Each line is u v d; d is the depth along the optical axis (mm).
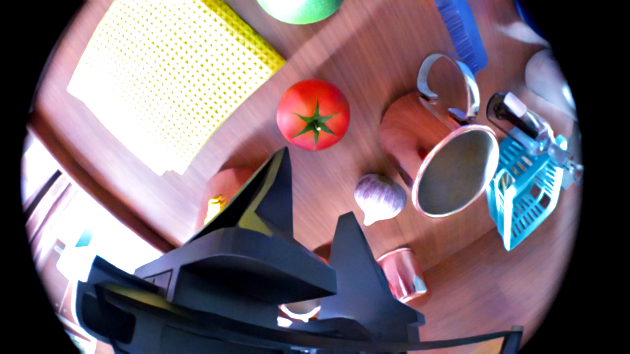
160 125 193
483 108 233
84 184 208
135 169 228
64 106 165
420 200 202
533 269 288
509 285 307
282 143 235
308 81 174
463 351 284
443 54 152
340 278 136
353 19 172
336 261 143
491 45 185
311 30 175
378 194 229
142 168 228
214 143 225
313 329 84
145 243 267
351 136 239
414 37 183
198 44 159
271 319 54
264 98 206
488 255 375
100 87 158
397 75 205
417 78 200
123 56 149
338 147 245
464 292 361
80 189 205
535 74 182
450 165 225
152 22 140
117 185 235
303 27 173
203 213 195
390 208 227
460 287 373
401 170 195
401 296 309
